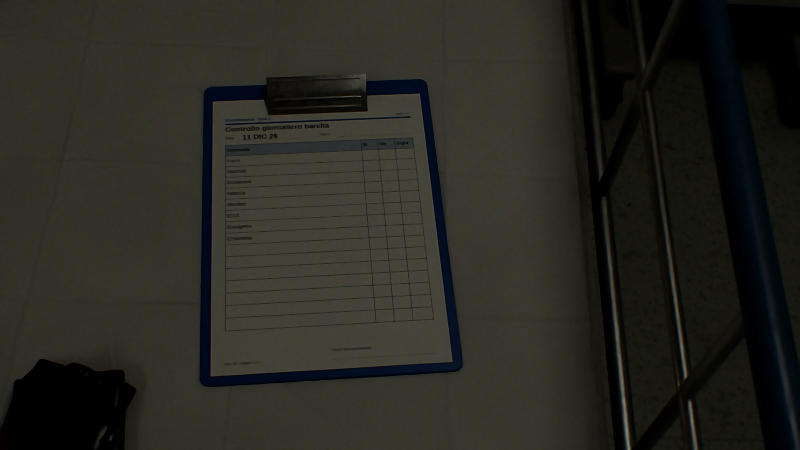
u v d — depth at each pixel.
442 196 0.970
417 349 0.883
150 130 0.995
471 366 0.882
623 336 1.031
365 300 0.905
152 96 1.016
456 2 1.099
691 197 1.978
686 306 1.854
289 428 0.846
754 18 2.229
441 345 0.886
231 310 0.894
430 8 1.093
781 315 0.638
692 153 2.033
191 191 0.961
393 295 0.909
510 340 0.895
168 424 0.843
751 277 0.655
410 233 0.943
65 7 1.071
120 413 0.823
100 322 0.887
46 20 1.060
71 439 0.803
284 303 0.900
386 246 0.935
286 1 1.089
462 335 0.896
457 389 0.870
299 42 1.061
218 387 0.861
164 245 0.929
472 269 0.931
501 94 1.037
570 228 0.957
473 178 0.983
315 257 0.925
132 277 0.911
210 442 0.836
